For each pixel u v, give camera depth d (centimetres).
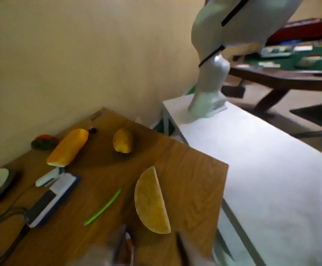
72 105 49.9
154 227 16.0
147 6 60.2
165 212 17.4
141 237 17.2
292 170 24.6
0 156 37.7
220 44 27.2
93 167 29.6
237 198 22.4
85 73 48.8
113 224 19.1
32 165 34.4
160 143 32.1
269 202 21.0
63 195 23.6
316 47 76.6
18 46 31.3
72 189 25.5
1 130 35.4
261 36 21.6
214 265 5.9
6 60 30.7
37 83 37.6
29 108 38.6
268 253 16.5
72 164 31.8
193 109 47.1
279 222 18.8
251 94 164.0
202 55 30.8
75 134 34.8
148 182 21.3
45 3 32.0
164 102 62.2
